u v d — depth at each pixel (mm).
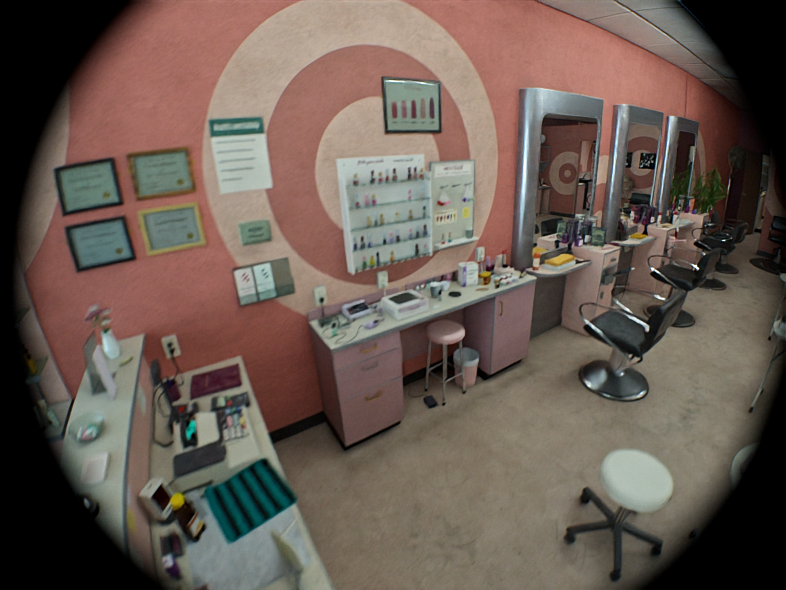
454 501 1881
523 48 2579
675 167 4532
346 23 1834
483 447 2243
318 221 2093
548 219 3129
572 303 3550
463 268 2610
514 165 2880
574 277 3462
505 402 2645
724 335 3266
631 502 1300
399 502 1893
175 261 1723
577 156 3120
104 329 1464
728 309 3797
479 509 1822
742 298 4046
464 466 2109
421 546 1641
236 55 1598
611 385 2643
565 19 2744
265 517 1071
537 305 3403
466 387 2841
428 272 2692
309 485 2014
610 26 2943
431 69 2208
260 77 1692
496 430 2379
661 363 2944
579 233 3347
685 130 4436
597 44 3069
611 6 2456
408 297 2310
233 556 937
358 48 1916
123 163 1471
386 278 2446
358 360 2038
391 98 2112
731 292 4248
